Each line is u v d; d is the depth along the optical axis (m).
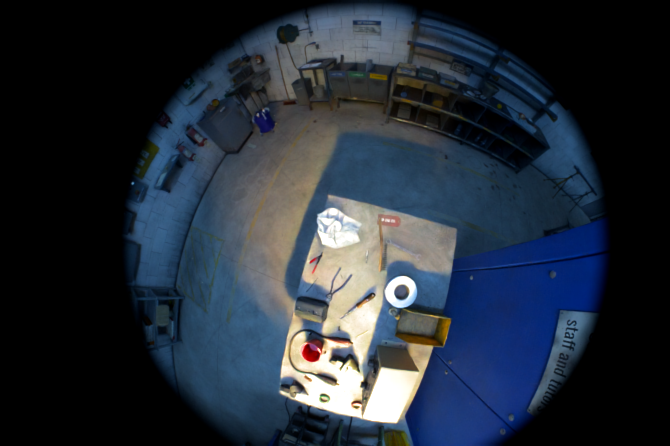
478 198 1.861
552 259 0.254
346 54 1.401
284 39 0.936
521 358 0.249
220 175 1.946
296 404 1.237
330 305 0.732
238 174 1.932
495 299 0.459
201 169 1.655
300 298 0.686
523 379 0.204
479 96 1.245
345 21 0.836
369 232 0.816
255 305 1.522
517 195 1.914
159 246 1.166
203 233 1.709
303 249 1.679
